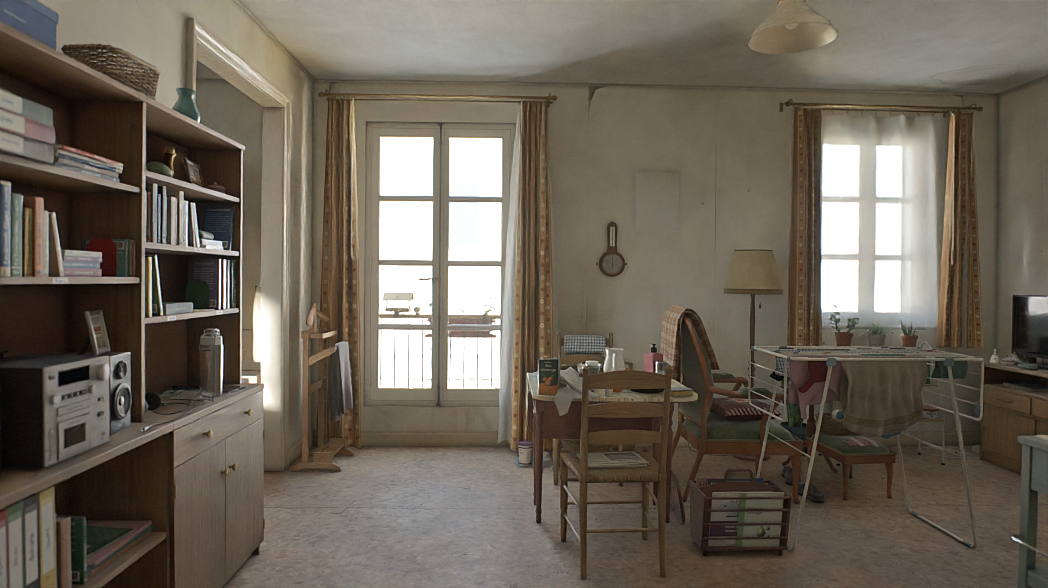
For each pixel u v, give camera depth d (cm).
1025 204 477.4
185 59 293.2
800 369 312.3
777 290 454.6
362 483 402.7
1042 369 424.0
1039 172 464.4
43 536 158.6
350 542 312.1
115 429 198.6
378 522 338.4
